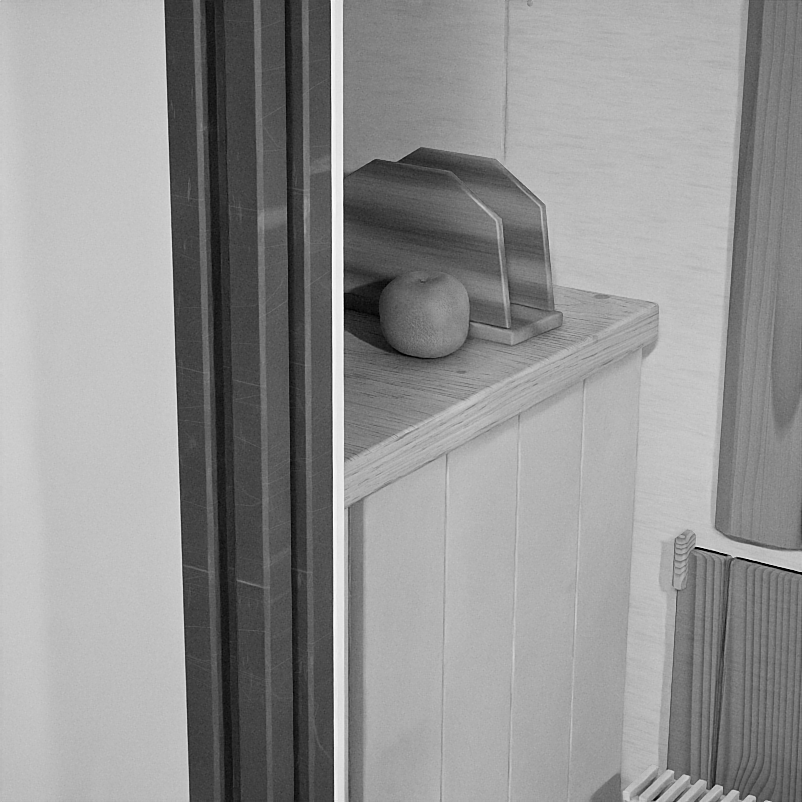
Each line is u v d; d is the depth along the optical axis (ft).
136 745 2.589
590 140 4.395
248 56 2.001
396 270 4.161
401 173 4.085
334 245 2.172
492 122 4.527
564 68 4.383
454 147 4.604
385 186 4.120
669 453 4.501
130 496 2.468
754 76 4.089
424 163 4.248
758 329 4.234
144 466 2.439
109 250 2.373
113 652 2.566
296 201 2.121
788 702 4.449
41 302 2.467
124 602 2.527
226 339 2.164
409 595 3.715
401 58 4.619
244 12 1.989
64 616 2.603
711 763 4.620
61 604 2.600
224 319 2.157
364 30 4.657
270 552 2.181
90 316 2.423
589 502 4.315
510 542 4.029
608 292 4.476
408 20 4.580
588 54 4.339
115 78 2.292
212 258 2.124
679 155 4.281
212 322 2.146
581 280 4.507
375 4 4.619
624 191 4.382
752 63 4.089
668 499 4.536
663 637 4.647
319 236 2.143
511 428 3.939
